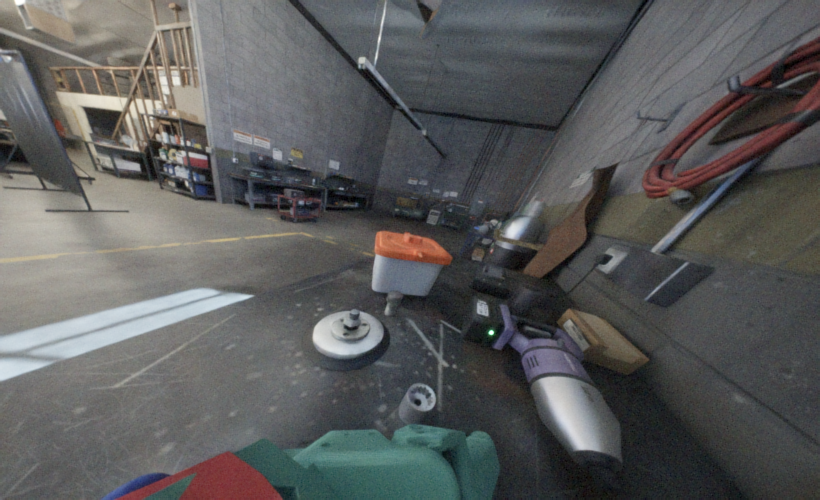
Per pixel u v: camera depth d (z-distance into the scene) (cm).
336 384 24.2
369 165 787.6
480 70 445.1
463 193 767.7
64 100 772.8
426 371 28.7
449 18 338.0
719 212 39.2
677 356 33.9
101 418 17.2
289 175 530.3
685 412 29.5
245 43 352.6
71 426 16.4
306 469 5.1
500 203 731.3
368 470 5.3
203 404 19.6
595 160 125.2
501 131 652.9
